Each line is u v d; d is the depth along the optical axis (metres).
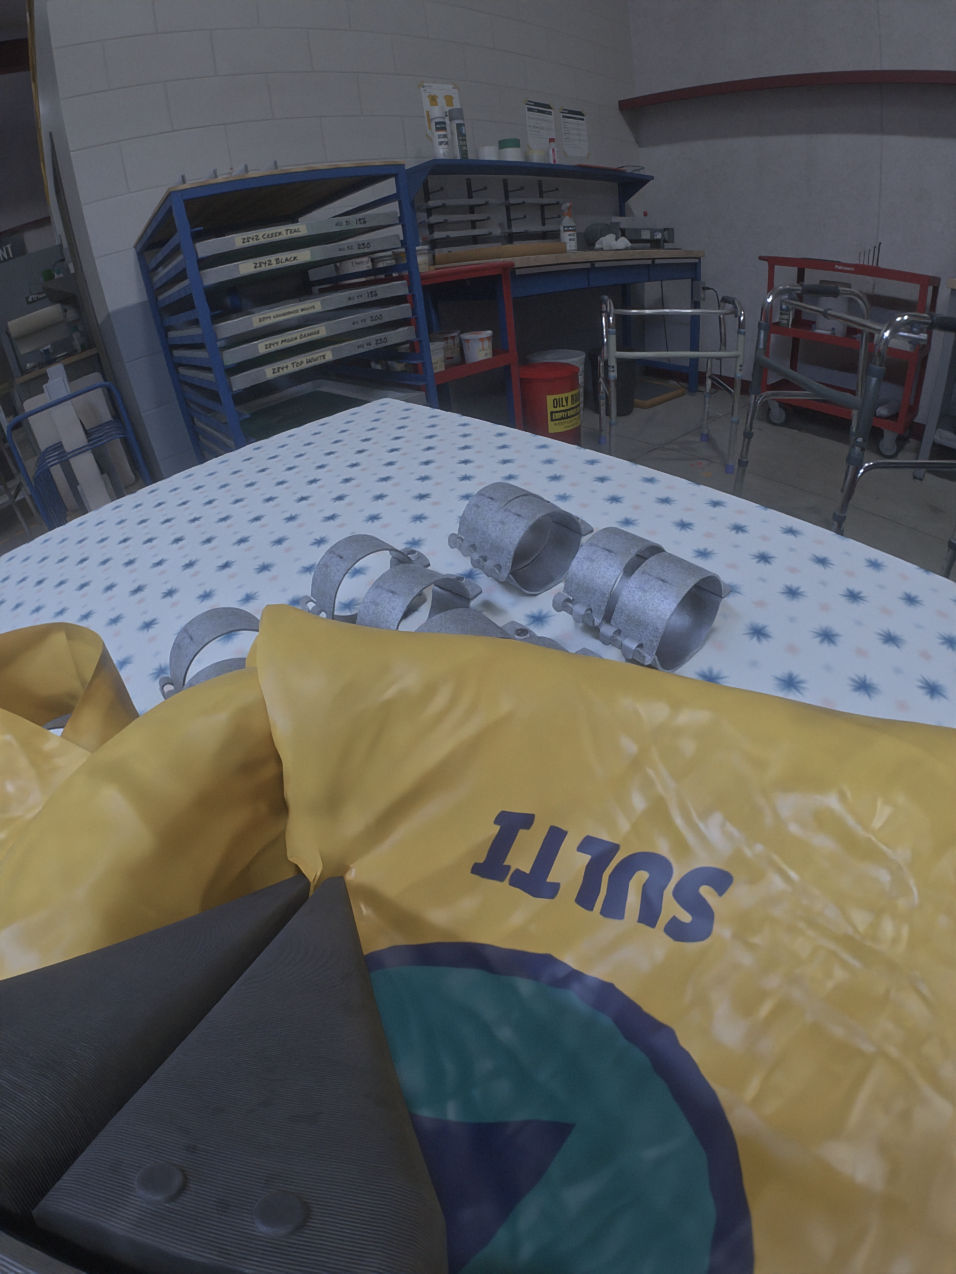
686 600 0.251
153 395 1.747
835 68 1.674
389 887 0.120
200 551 0.389
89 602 0.347
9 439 1.472
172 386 1.783
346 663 0.127
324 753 0.115
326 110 1.641
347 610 0.302
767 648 0.239
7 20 2.792
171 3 1.069
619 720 0.136
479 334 1.875
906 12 1.249
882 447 2.178
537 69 2.086
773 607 0.263
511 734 0.131
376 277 1.693
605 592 0.232
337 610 0.303
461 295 2.122
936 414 1.767
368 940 0.117
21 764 0.128
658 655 0.242
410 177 1.938
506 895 0.123
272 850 0.119
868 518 1.739
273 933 0.087
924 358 2.100
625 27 2.239
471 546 0.299
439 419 0.589
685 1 1.937
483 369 1.878
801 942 0.093
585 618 0.233
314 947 0.077
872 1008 0.075
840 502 0.998
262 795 0.117
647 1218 0.060
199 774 0.101
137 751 0.097
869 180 1.908
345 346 1.387
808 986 0.086
